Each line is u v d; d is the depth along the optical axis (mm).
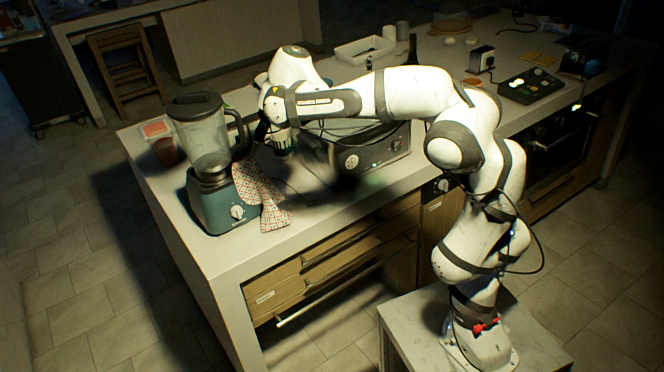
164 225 1893
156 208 1863
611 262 2360
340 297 2329
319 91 944
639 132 3284
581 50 1975
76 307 2427
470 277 1011
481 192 900
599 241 2482
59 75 3801
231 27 4601
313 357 2071
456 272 992
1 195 3341
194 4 4289
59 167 3586
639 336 2016
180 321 2295
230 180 1352
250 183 1363
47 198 3260
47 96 3822
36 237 2921
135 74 4376
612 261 2364
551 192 2348
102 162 3590
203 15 4385
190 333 2232
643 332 2029
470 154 815
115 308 2398
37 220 3063
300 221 1435
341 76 2289
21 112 4477
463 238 984
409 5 6173
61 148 3828
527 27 2610
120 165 3532
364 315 2229
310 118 970
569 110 2076
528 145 2008
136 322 2313
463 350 1197
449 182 1813
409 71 875
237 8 4544
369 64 1798
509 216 927
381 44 2539
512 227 1044
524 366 1176
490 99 894
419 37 2630
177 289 2467
